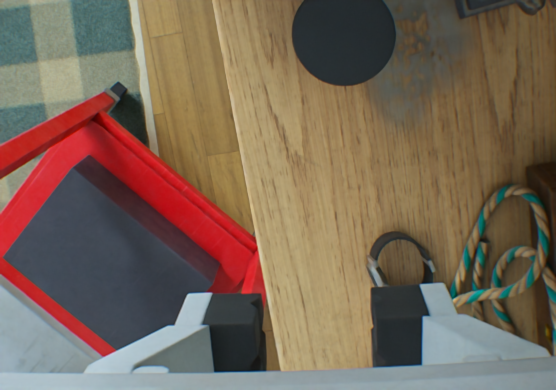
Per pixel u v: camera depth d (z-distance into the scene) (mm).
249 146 607
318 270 633
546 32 559
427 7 562
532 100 576
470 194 603
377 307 128
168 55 1451
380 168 603
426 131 591
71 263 1240
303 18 461
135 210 1239
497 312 621
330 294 639
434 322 120
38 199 1321
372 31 460
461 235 614
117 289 1247
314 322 648
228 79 594
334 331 649
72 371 715
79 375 95
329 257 629
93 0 1426
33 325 704
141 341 121
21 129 1515
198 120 1484
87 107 1255
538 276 545
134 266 1232
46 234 1229
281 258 633
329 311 644
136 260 1228
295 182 613
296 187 614
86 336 734
